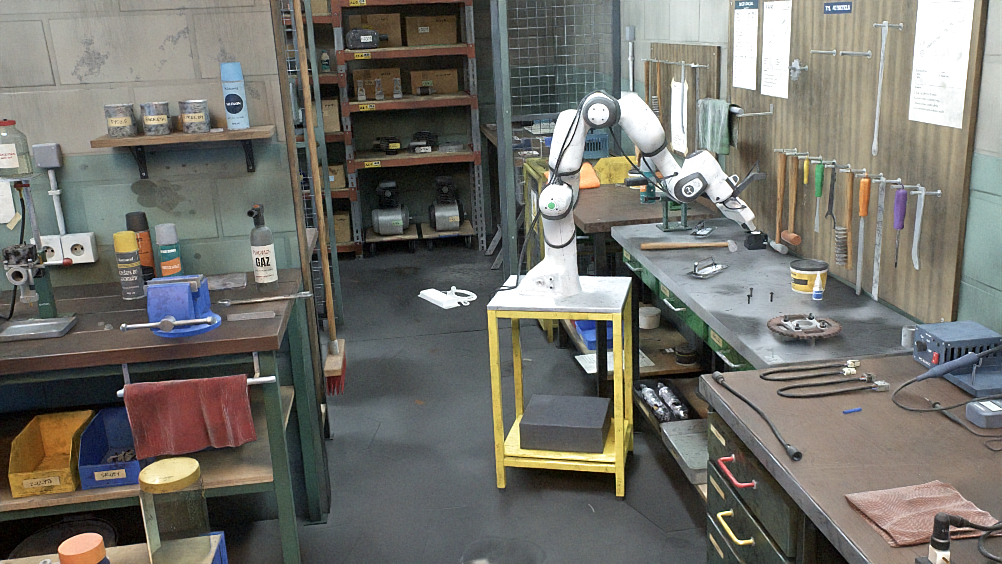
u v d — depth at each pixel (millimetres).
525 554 2892
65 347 2289
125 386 2260
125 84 2736
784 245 2916
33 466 2520
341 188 6494
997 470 1555
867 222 2469
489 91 6935
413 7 6703
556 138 3015
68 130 2750
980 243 2033
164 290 2229
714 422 1967
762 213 3167
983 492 1489
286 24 6147
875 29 2356
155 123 2665
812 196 2779
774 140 3020
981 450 1625
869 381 1930
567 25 6328
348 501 3270
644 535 2964
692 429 3185
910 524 1392
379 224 6661
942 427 1718
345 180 6638
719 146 3117
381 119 6889
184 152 2809
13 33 2661
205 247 2894
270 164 2851
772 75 2995
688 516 3063
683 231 3375
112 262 2871
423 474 3436
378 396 4179
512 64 6904
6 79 2691
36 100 2716
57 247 2792
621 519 3064
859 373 1982
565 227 3076
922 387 1897
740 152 3322
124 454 2566
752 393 1906
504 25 4792
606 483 3302
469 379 4323
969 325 1994
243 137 2662
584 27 5797
